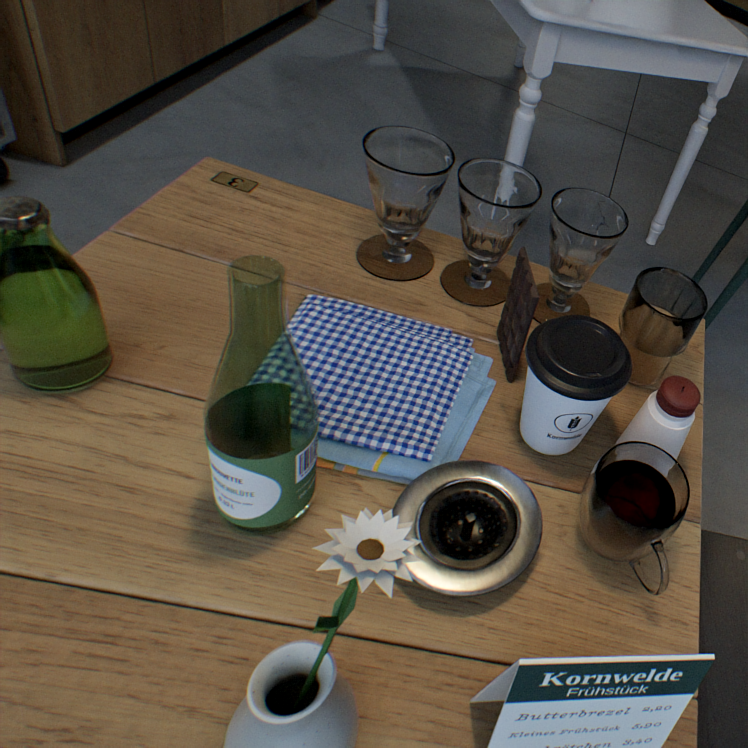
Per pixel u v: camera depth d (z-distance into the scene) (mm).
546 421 555
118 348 511
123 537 421
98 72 1499
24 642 367
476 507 518
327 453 505
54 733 346
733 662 808
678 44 1631
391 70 2414
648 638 508
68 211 1433
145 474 453
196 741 365
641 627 512
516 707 327
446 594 452
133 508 435
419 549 465
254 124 1890
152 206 623
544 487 569
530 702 327
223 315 568
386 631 441
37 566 394
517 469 572
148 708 367
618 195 2399
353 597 320
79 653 373
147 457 462
